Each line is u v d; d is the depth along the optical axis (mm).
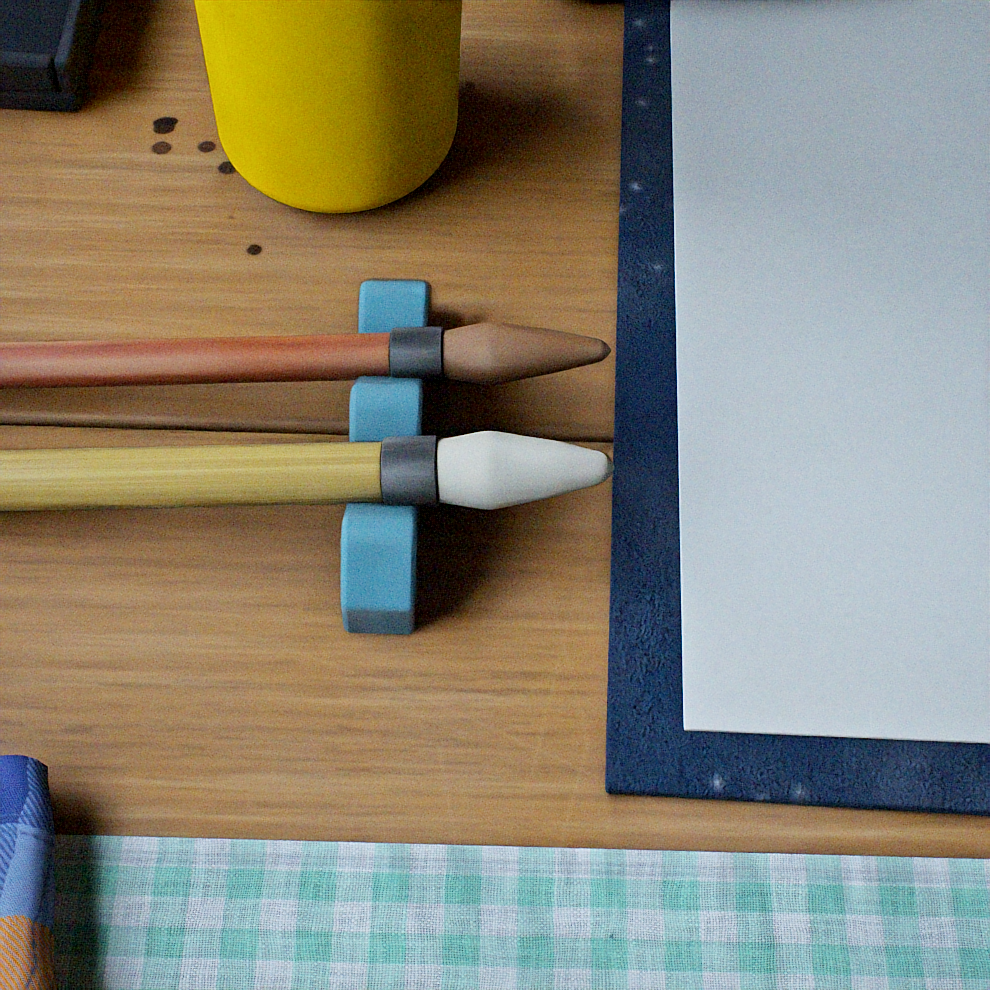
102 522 462
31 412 480
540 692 440
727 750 430
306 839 419
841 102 541
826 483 469
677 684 439
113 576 454
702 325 495
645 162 528
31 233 512
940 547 460
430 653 445
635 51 551
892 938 408
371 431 450
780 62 549
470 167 529
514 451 437
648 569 455
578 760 431
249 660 443
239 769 428
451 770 429
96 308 499
